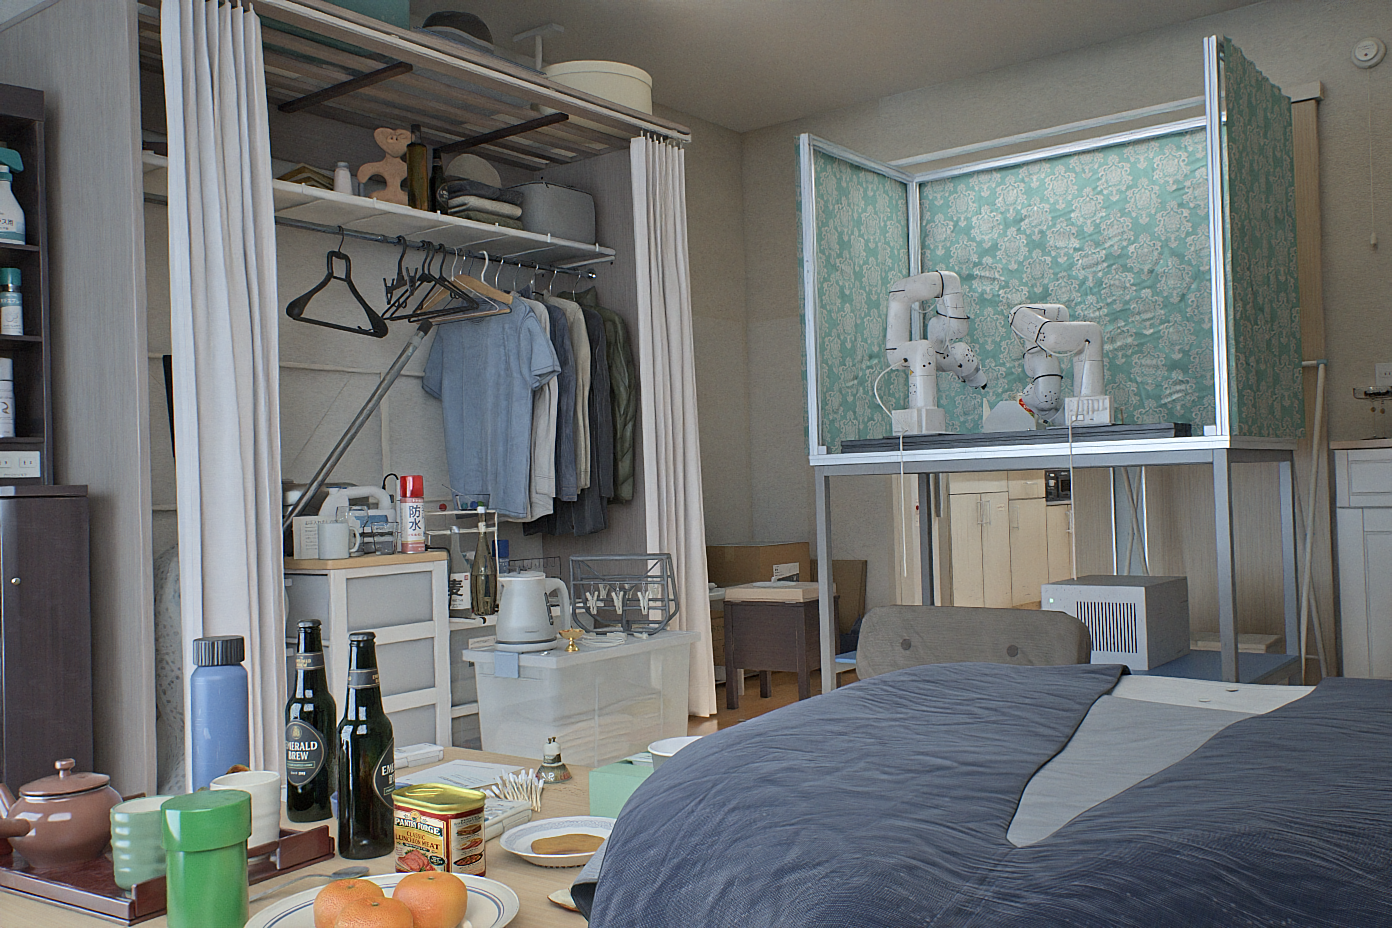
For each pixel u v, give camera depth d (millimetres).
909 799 708
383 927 981
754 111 5421
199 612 2706
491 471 3945
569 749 3149
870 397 4175
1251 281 3269
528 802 1423
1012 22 4474
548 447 3943
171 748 2936
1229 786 709
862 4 4258
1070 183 4085
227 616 2748
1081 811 690
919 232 4400
